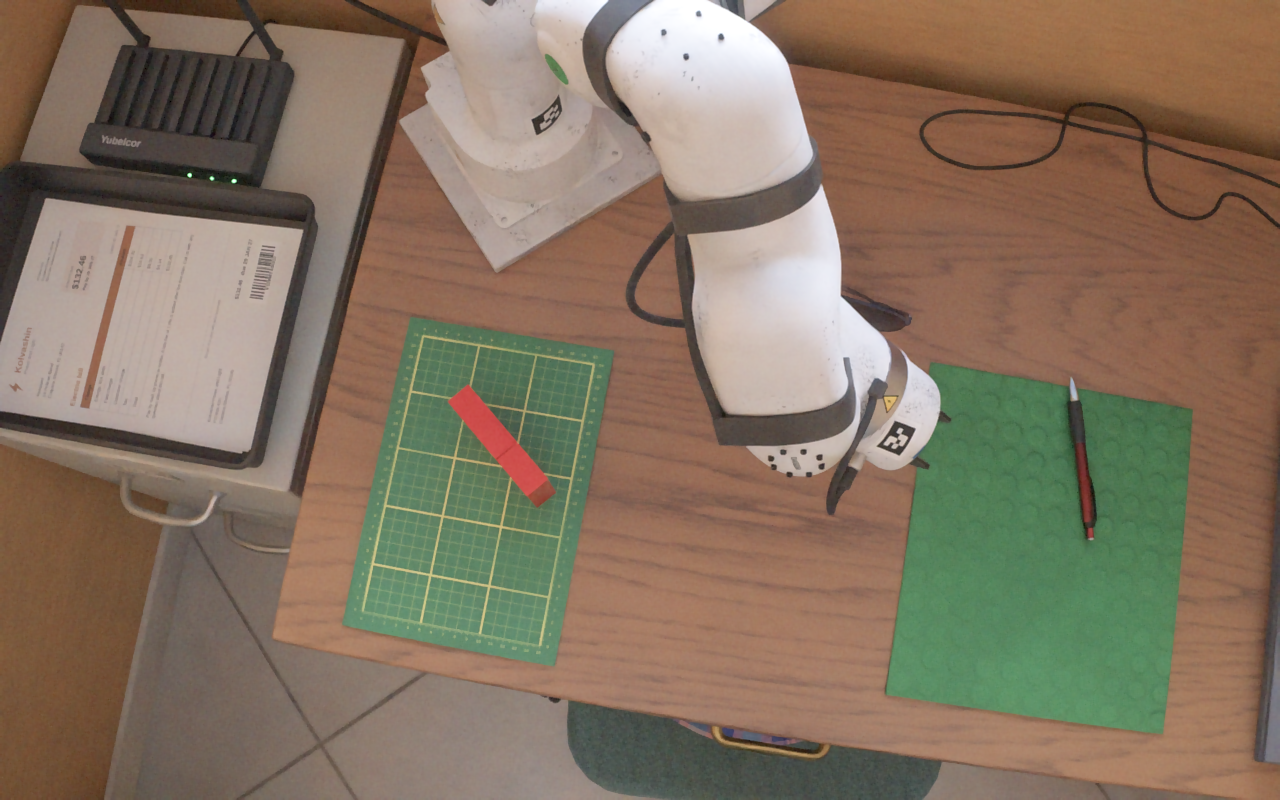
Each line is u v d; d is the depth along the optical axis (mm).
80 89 1104
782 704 912
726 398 650
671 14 540
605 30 553
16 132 1099
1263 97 1001
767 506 948
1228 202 1009
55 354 1035
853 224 1003
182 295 1047
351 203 1072
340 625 926
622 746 1174
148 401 1024
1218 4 884
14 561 1230
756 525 944
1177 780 895
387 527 941
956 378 968
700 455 957
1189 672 915
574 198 994
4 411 1026
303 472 1045
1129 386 970
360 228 1091
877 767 1168
